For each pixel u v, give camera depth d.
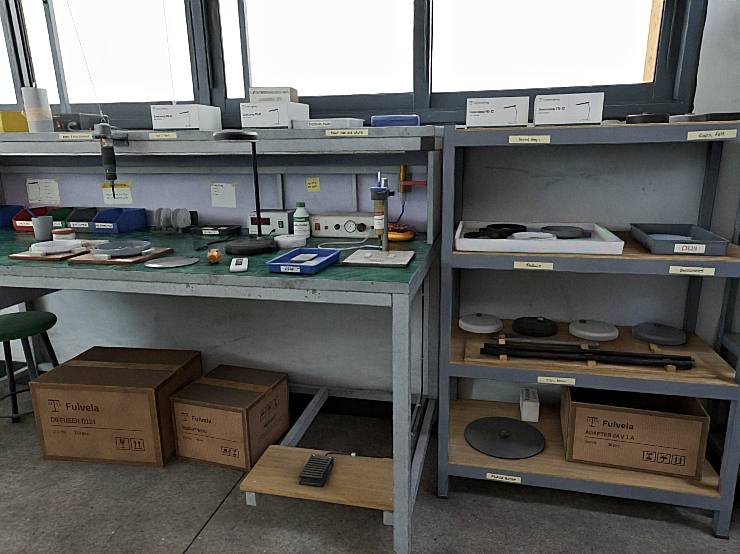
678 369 1.479
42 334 2.083
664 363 1.473
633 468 1.593
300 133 1.667
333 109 1.932
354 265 1.379
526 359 1.557
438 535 1.527
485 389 2.050
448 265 1.496
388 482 1.511
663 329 1.740
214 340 2.270
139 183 2.104
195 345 2.297
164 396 1.860
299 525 1.575
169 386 1.891
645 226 1.671
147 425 1.833
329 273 1.303
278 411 1.991
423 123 1.861
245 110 1.750
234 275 1.302
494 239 1.471
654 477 1.567
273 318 2.181
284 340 2.194
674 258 1.364
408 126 1.590
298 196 1.971
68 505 1.689
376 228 1.406
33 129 1.917
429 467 1.843
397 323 1.236
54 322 2.029
